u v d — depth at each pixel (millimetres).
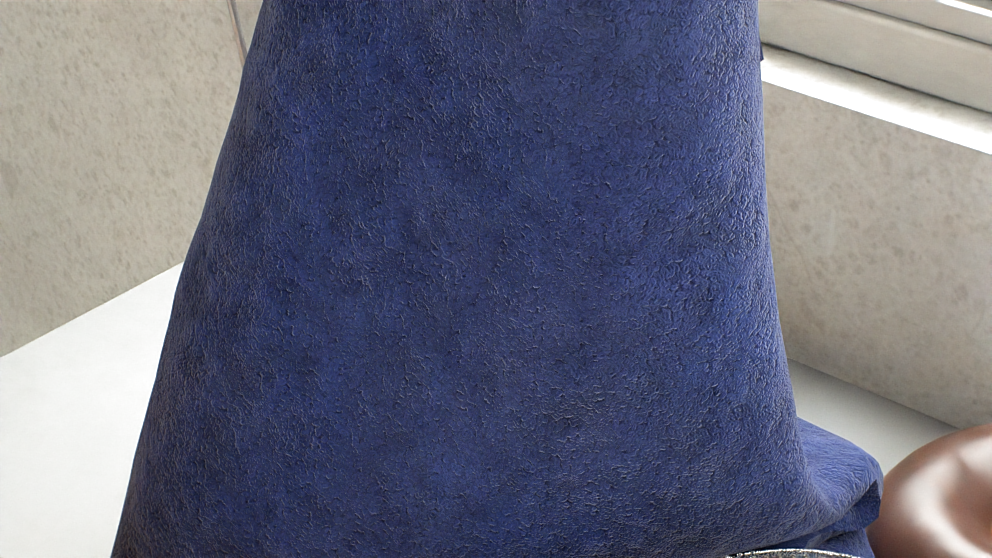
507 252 453
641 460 470
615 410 463
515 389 468
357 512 497
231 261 496
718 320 452
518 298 457
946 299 665
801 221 693
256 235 489
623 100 425
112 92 937
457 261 461
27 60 974
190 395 514
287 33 472
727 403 463
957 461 577
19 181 1025
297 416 495
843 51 679
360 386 485
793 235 698
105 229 990
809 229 692
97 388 685
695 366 456
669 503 477
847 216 679
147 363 698
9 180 1031
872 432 657
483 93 440
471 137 446
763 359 463
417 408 481
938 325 672
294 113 474
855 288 689
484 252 456
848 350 703
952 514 557
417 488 489
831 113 665
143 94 921
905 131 649
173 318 523
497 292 459
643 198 435
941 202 651
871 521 538
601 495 477
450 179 454
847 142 666
